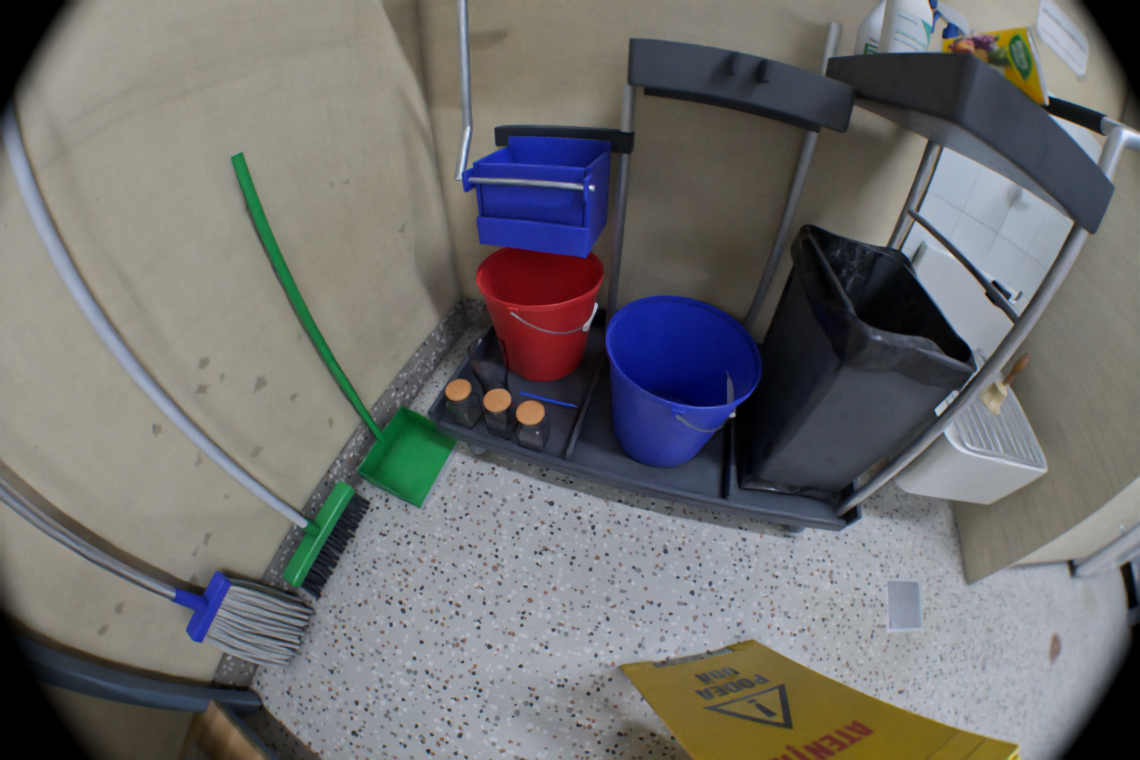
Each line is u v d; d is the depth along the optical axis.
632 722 0.463
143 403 0.269
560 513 0.792
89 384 0.177
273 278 0.486
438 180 0.877
